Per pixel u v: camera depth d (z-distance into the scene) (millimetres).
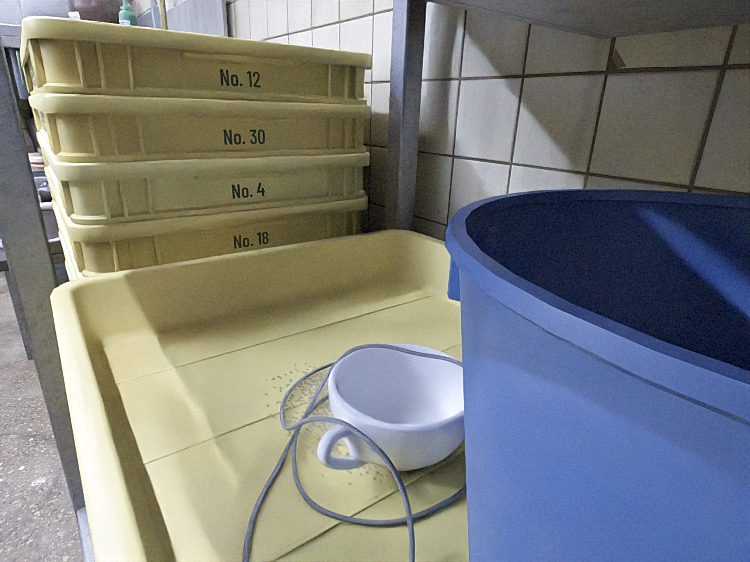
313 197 668
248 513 261
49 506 712
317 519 259
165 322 471
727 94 379
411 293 584
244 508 265
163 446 311
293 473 287
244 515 260
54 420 475
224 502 268
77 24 446
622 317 243
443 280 574
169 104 515
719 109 386
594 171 481
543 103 513
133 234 535
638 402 79
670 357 70
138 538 173
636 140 442
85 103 469
